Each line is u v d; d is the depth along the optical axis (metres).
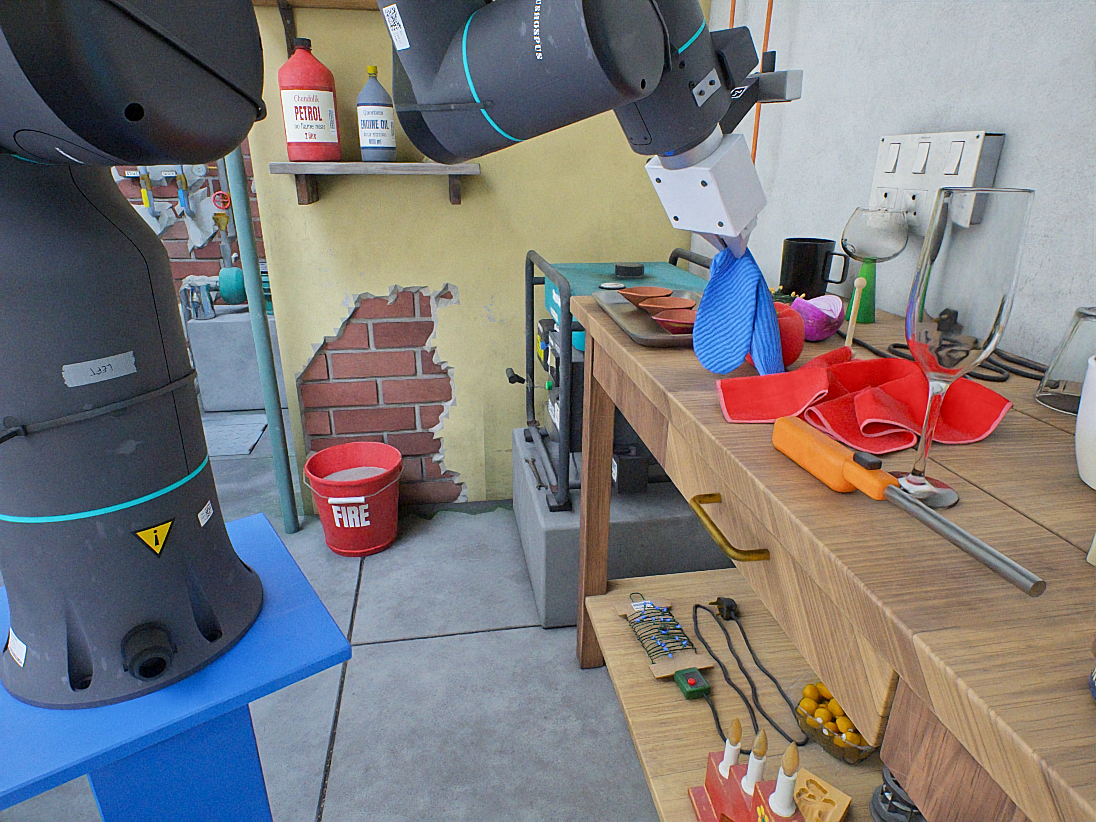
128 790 0.443
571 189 1.790
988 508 0.467
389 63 1.610
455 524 1.968
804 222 1.311
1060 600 0.370
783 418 0.549
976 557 0.373
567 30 0.430
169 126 0.295
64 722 0.381
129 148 0.297
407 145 1.683
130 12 0.267
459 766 1.186
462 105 0.497
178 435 0.401
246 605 0.463
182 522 0.410
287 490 1.864
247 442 2.520
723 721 1.047
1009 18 0.828
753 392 0.634
